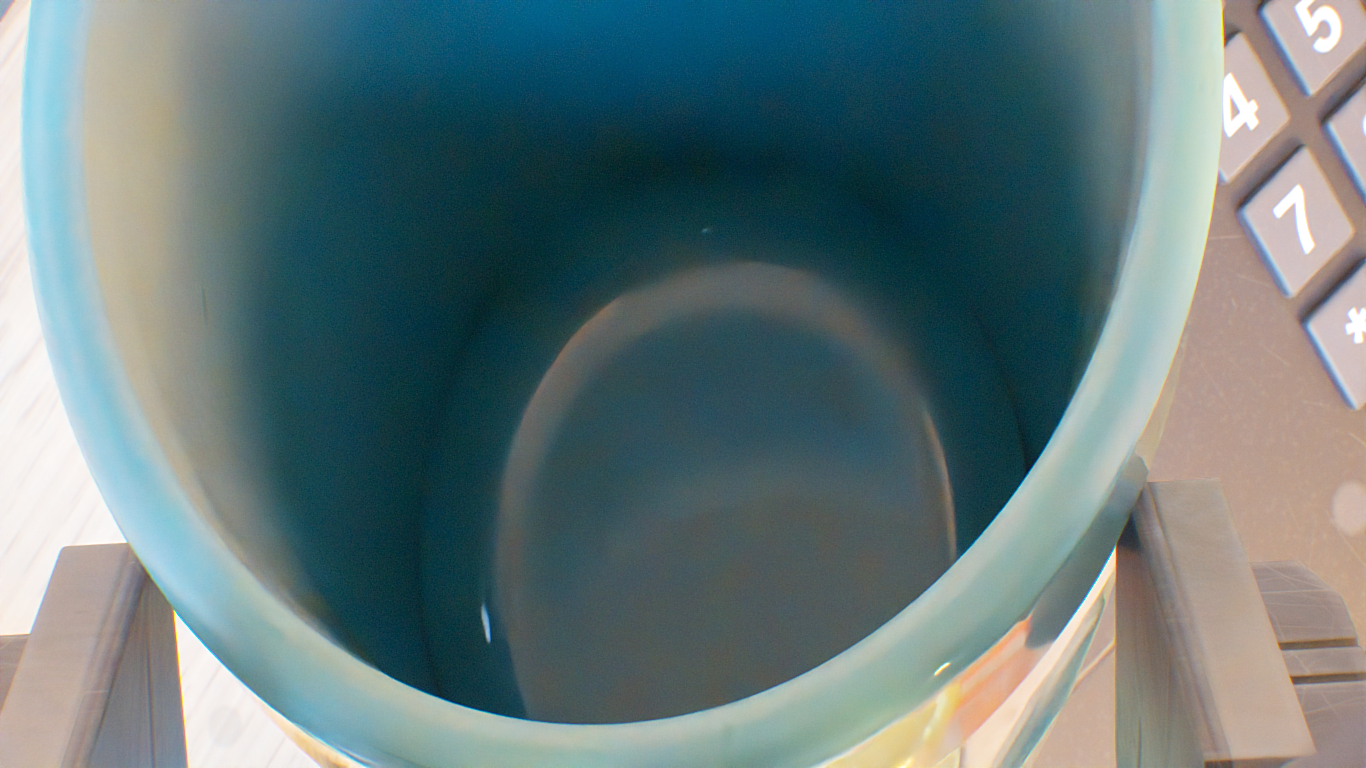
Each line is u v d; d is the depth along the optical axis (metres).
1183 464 0.538
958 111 0.257
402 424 0.275
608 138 0.280
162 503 0.193
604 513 0.289
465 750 0.186
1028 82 0.238
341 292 0.255
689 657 0.284
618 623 0.286
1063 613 0.199
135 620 0.202
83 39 0.203
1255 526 0.540
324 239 0.250
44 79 0.201
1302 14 0.536
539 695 0.284
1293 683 0.195
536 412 0.291
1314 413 0.542
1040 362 0.260
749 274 0.293
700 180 0.289
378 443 0.269
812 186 0.287
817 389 0.289
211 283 0.225
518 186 0.278
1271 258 0.537
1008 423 0.281
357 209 0.255
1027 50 0.235
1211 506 0.206
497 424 0.290
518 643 0.286
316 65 0.240
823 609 0.284
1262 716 0.182
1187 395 0.538
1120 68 0.207
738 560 0.286
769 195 0.290
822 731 0.185
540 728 0.187
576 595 0.287
